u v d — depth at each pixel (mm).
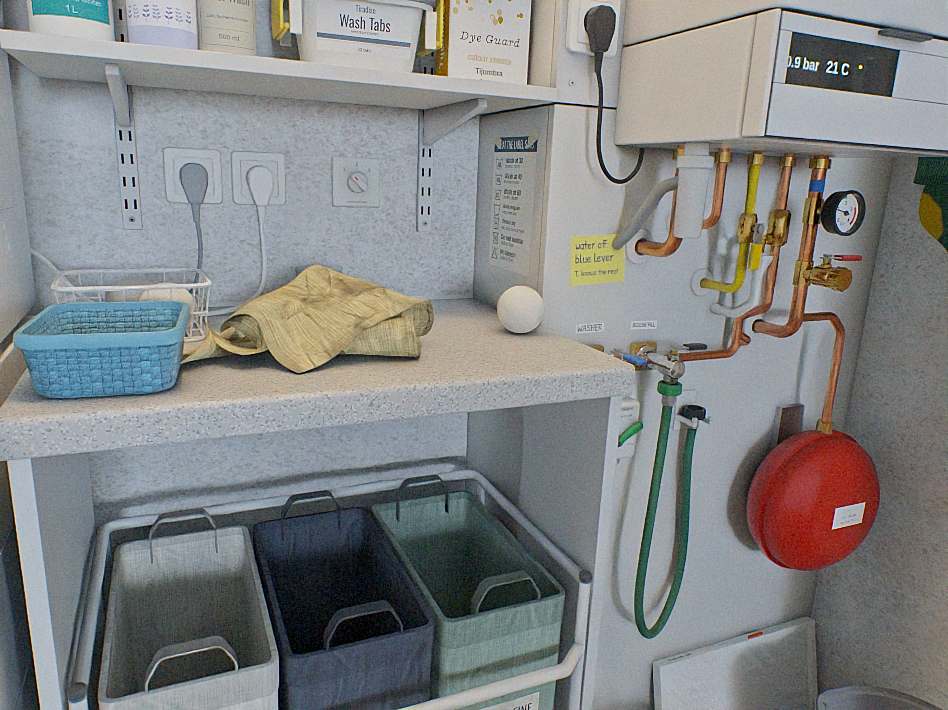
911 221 1252
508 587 1086
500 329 1011
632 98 978
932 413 1239
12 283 799
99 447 613
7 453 585
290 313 782
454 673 881
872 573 1368
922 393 1254
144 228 1033
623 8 979
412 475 1319
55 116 955
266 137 1071
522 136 1063
